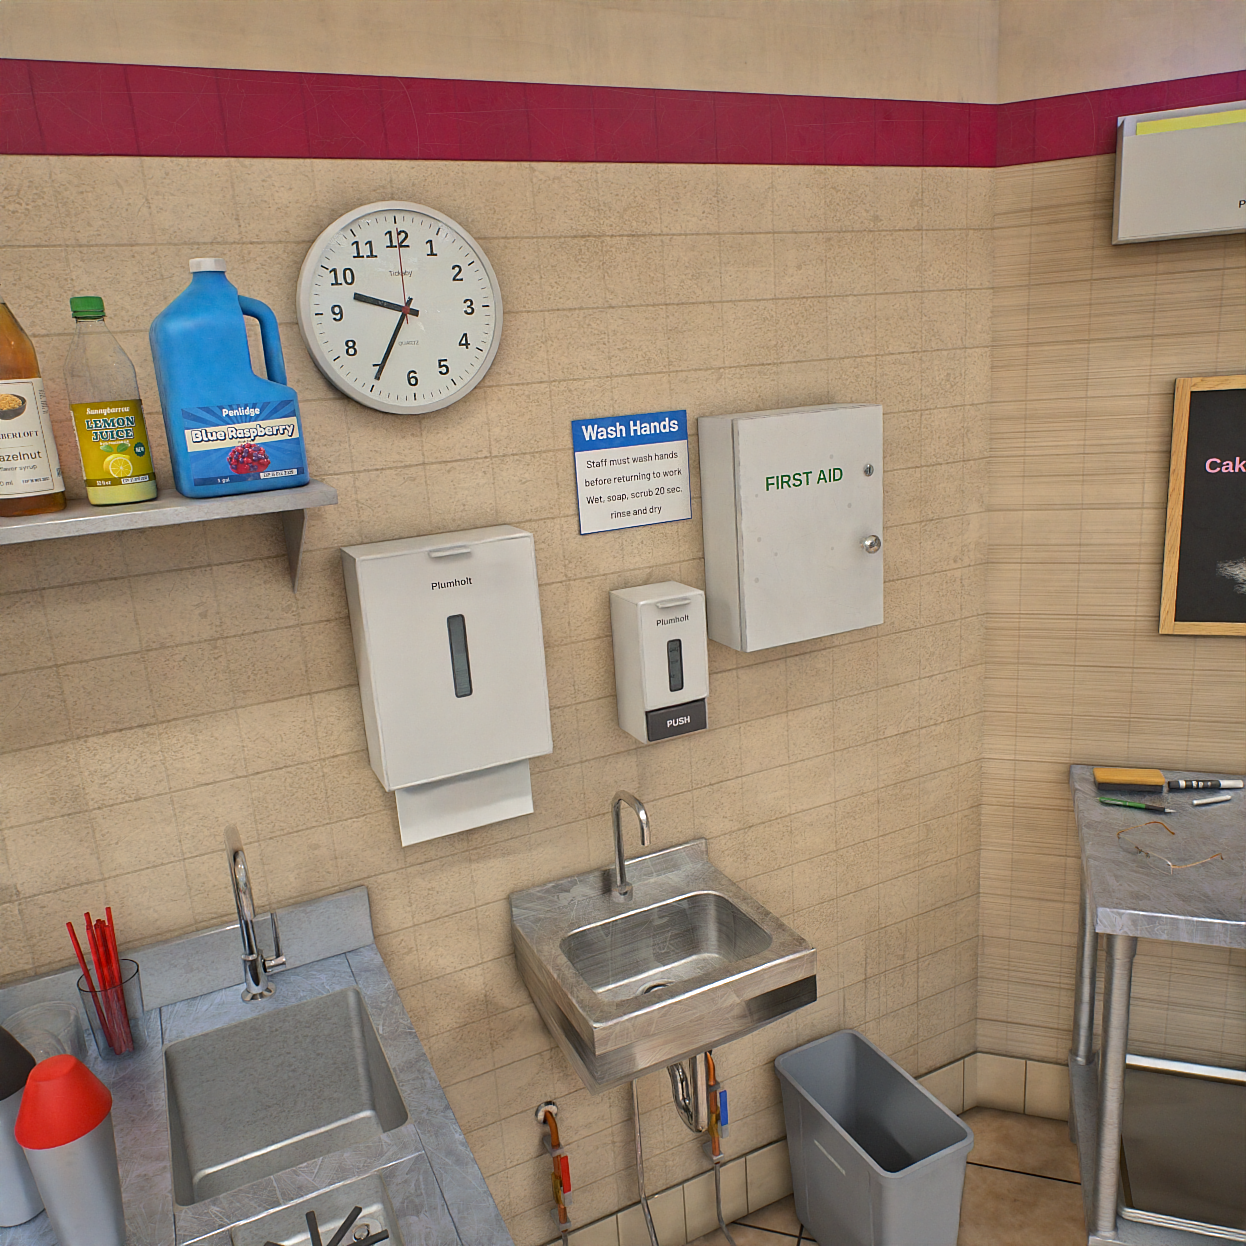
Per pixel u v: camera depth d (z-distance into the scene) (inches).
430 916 68.84
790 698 78.36
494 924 71.09
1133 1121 81.71
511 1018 73.21
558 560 67.71
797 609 70.54
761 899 81.10
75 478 54.63
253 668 60.59
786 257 70.60
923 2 71.29
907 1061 92.31
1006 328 79.38
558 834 71.87
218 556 58.51
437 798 64.76
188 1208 46.28
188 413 49.25
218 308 49.36
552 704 69.64
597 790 72.54
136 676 57.89
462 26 58.53
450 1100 72.37
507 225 61.88
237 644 59.93
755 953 69.23
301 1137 62.55
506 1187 75.96
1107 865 69.84
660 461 69.37
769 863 80.72
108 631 56.80
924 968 90.84
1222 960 86.44
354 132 57.12
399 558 58.32
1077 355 78.24
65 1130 41.32
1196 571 78.88
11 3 49.45
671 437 69.37
